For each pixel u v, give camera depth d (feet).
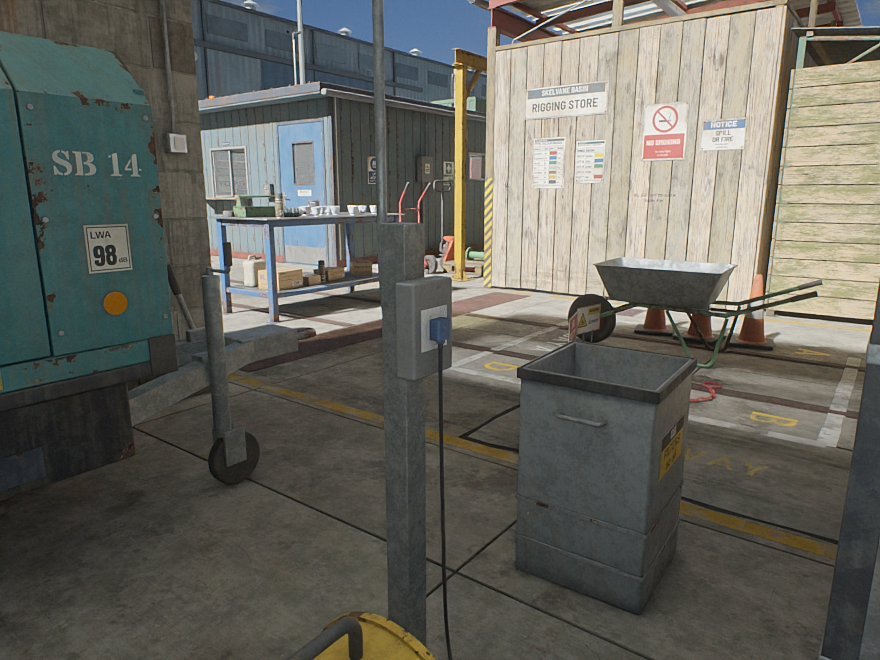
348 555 5.965
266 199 31.247
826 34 16.116
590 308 12.681
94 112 4.460
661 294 12.654
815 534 6.315
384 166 3.715
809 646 4.757
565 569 5.426
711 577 5.614
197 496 7.131
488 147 21.791
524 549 5.645
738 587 5.471
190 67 9.806
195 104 9.953
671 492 5.508
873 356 2.087
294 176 29.758
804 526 6.467
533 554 5.597
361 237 30.100
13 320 4.216
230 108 31.226
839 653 2.319
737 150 17.033
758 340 13.996
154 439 8.790
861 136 15.568
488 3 21.522
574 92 19.537
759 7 16.141
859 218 15.888
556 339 14.798
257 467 7.879
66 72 4.451
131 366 4.930
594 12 22.071
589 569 5.285
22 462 4.872
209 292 6.787
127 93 4.705
